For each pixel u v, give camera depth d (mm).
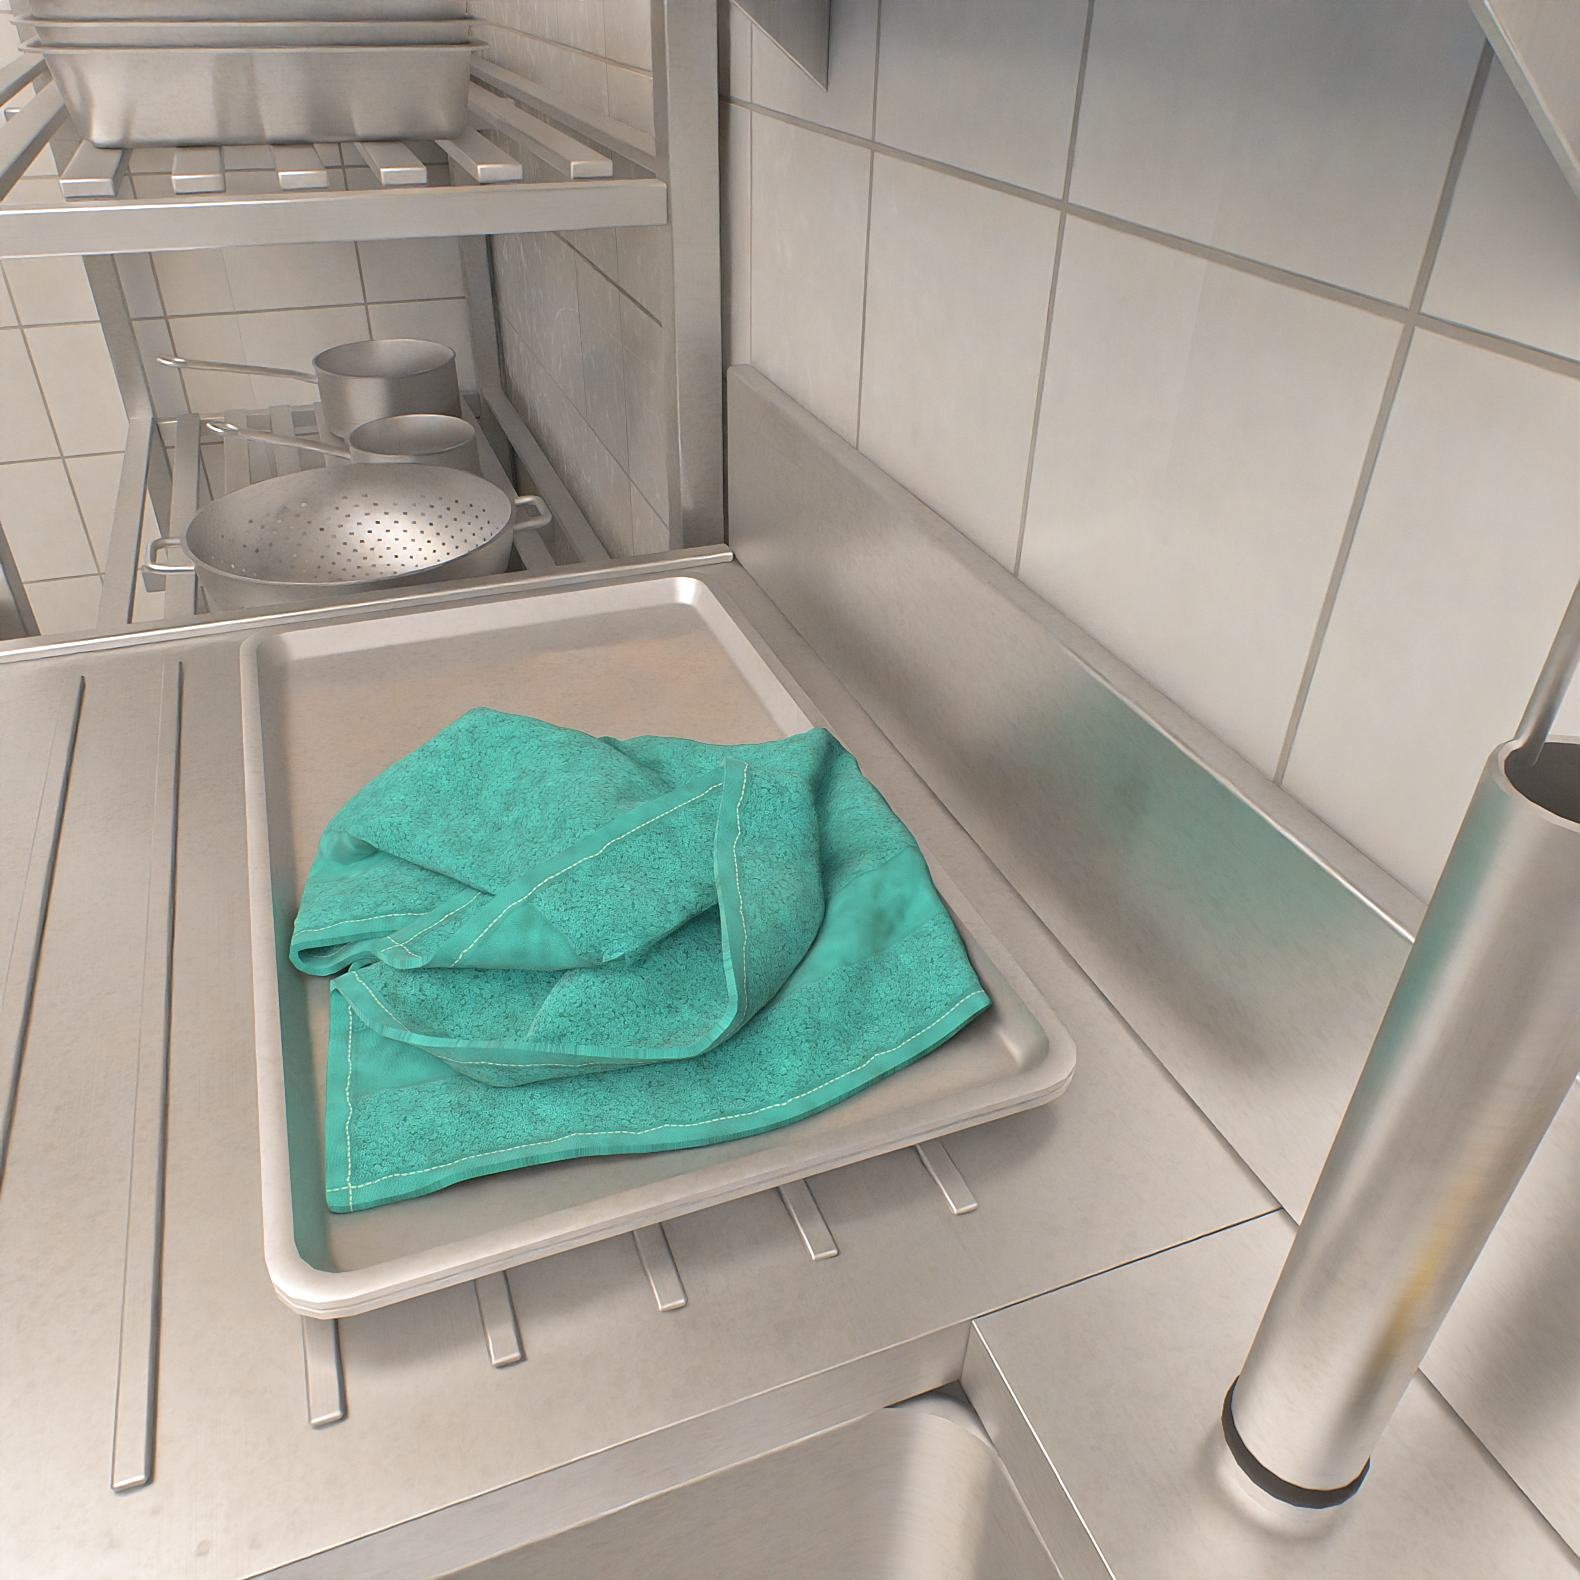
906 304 683
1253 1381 384
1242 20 419
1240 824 468
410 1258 433
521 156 1593
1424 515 387
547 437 1800
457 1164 479
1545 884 254
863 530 747
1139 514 523
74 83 866
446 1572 416
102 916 624
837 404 798
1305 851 439
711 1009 546
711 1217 483
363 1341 438
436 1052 502
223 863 662
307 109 923
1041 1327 447
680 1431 419
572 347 1522
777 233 838
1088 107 504
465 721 634
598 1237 451
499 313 1994
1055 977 599
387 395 1758
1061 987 593
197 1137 511
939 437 677
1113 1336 444
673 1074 520
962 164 602
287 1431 411
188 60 877
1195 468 484
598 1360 433
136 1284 450
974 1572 495
